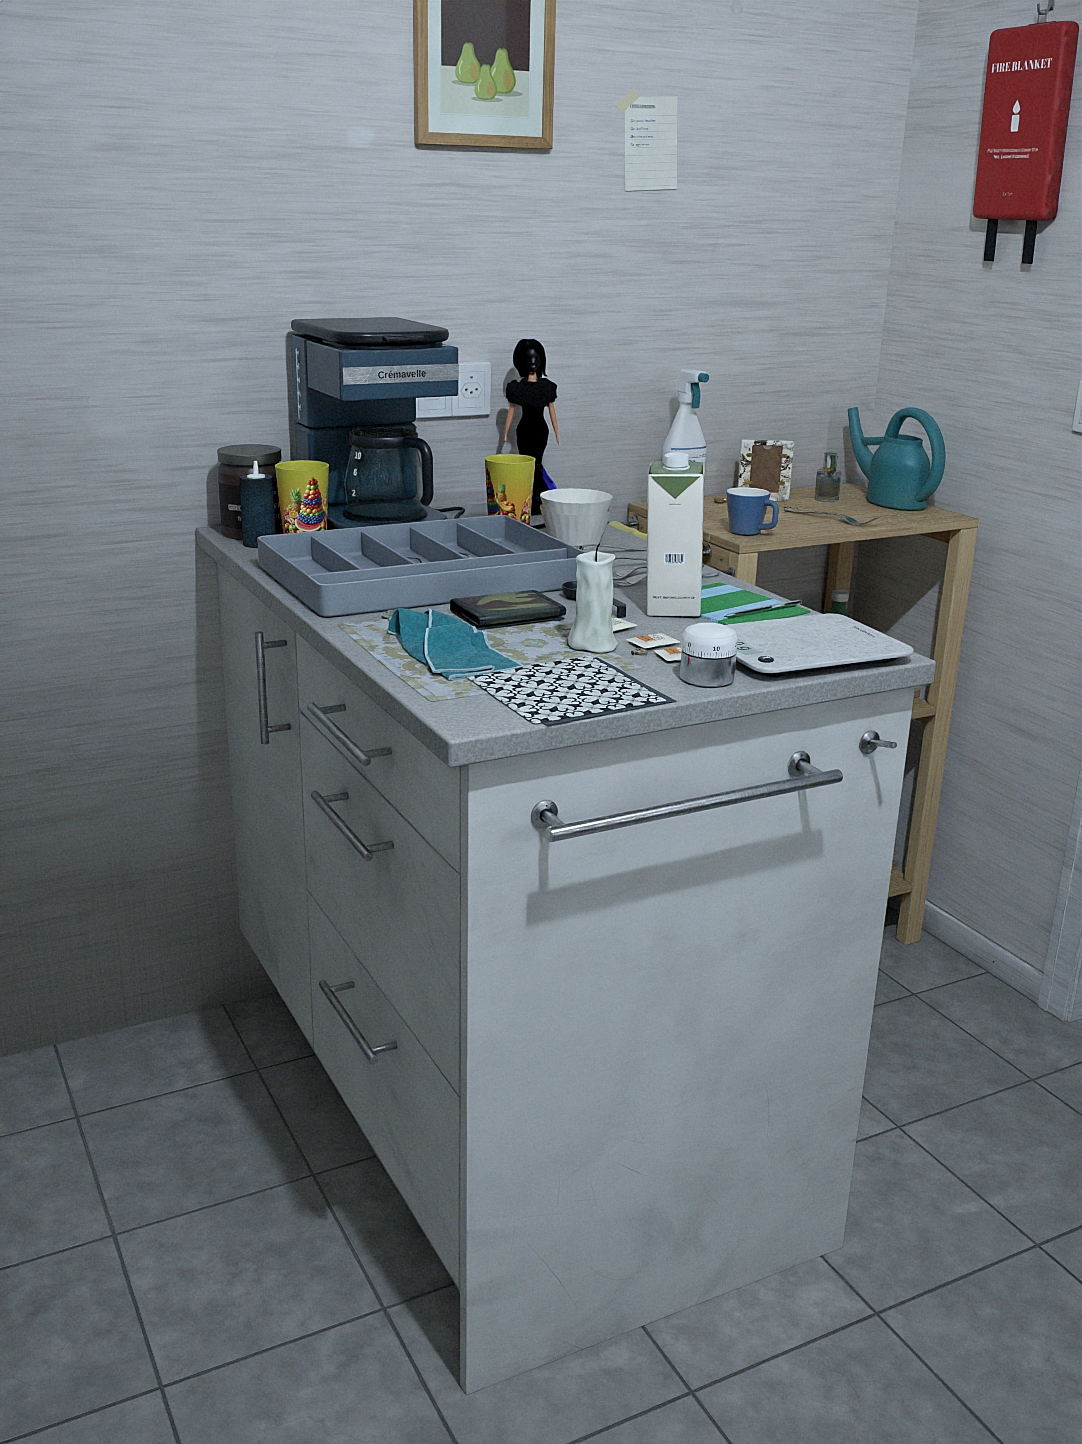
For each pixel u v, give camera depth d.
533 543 2.055
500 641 1.668
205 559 2.233
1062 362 2.326
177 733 2.311
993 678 2.577
